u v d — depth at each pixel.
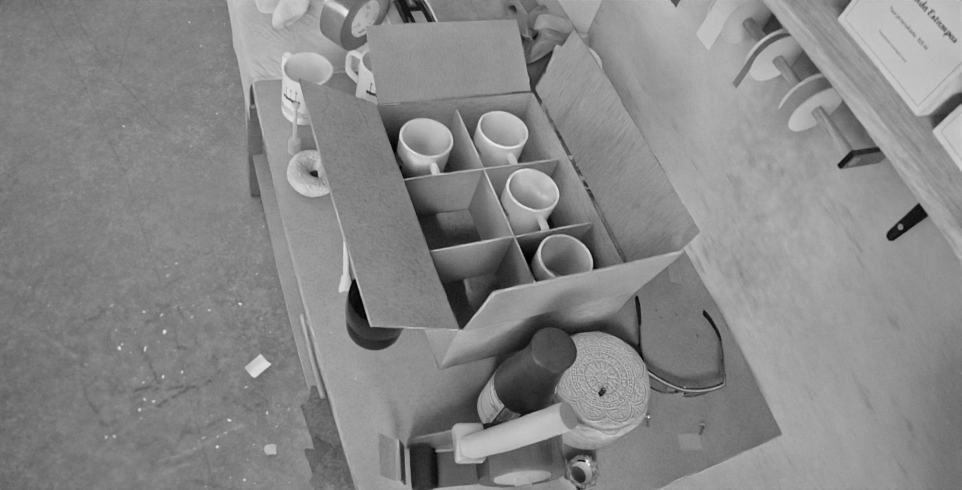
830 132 0.745
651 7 1.114
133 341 1.650
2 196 1.761
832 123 0.746
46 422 1.478
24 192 1.787
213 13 2.377
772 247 0.968
